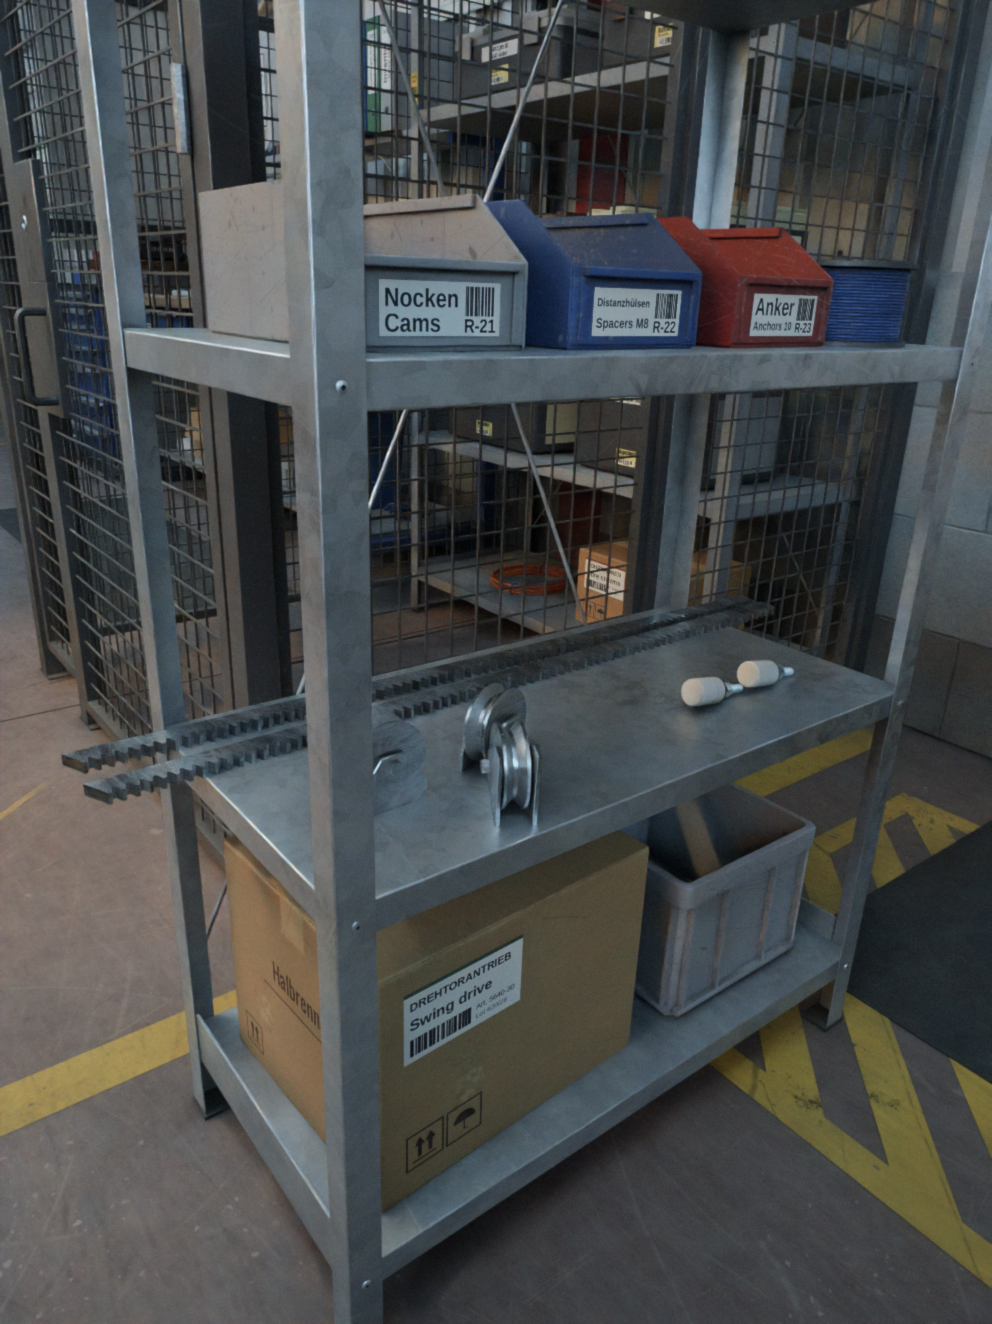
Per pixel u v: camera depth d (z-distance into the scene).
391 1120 0.890
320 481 0.593
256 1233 1.031
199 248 1.159
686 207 1.545
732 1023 1.184
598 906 1.010
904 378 0.959
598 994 1.063
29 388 1.766
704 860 1.417
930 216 1.979
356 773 0.682
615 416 2.217
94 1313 0.946
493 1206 1.071
